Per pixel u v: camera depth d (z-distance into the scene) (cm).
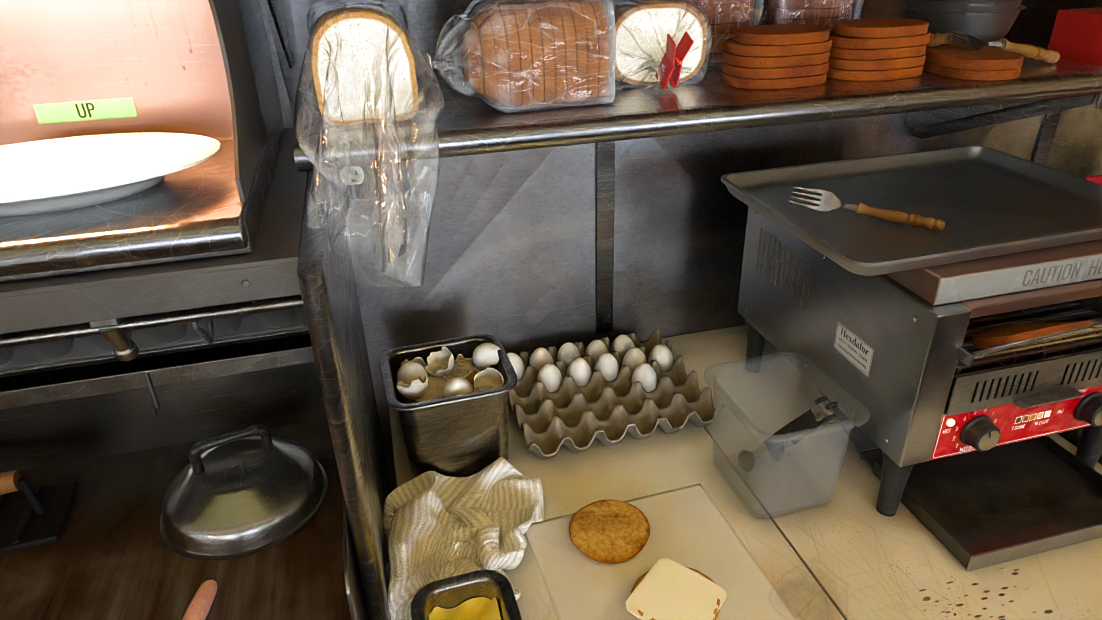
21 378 94.1
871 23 90.3
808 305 102.7
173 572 82.1
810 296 101.8
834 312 96.9
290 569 82.1
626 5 88.4
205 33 77.0
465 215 116.6
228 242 59.8
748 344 124.1
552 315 129.1
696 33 88.8
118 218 60.7
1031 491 97.6
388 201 112.4
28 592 80.1
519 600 84.9
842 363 96.7
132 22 74.9
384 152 72.1
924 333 80.9
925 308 80.3
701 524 94.7
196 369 92.8
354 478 70.1
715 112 79.7
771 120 81.5
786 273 106.8
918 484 99.2
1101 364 89.3
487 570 80.6
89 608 78.0
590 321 131.7
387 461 134.2
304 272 60.1
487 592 80.1
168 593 79.5
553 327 130.3
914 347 82.8
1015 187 102.5
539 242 122.0
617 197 122.0
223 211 61.5
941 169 110.5
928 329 80.2
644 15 86.2
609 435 110.9
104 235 57.8
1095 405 90.5
